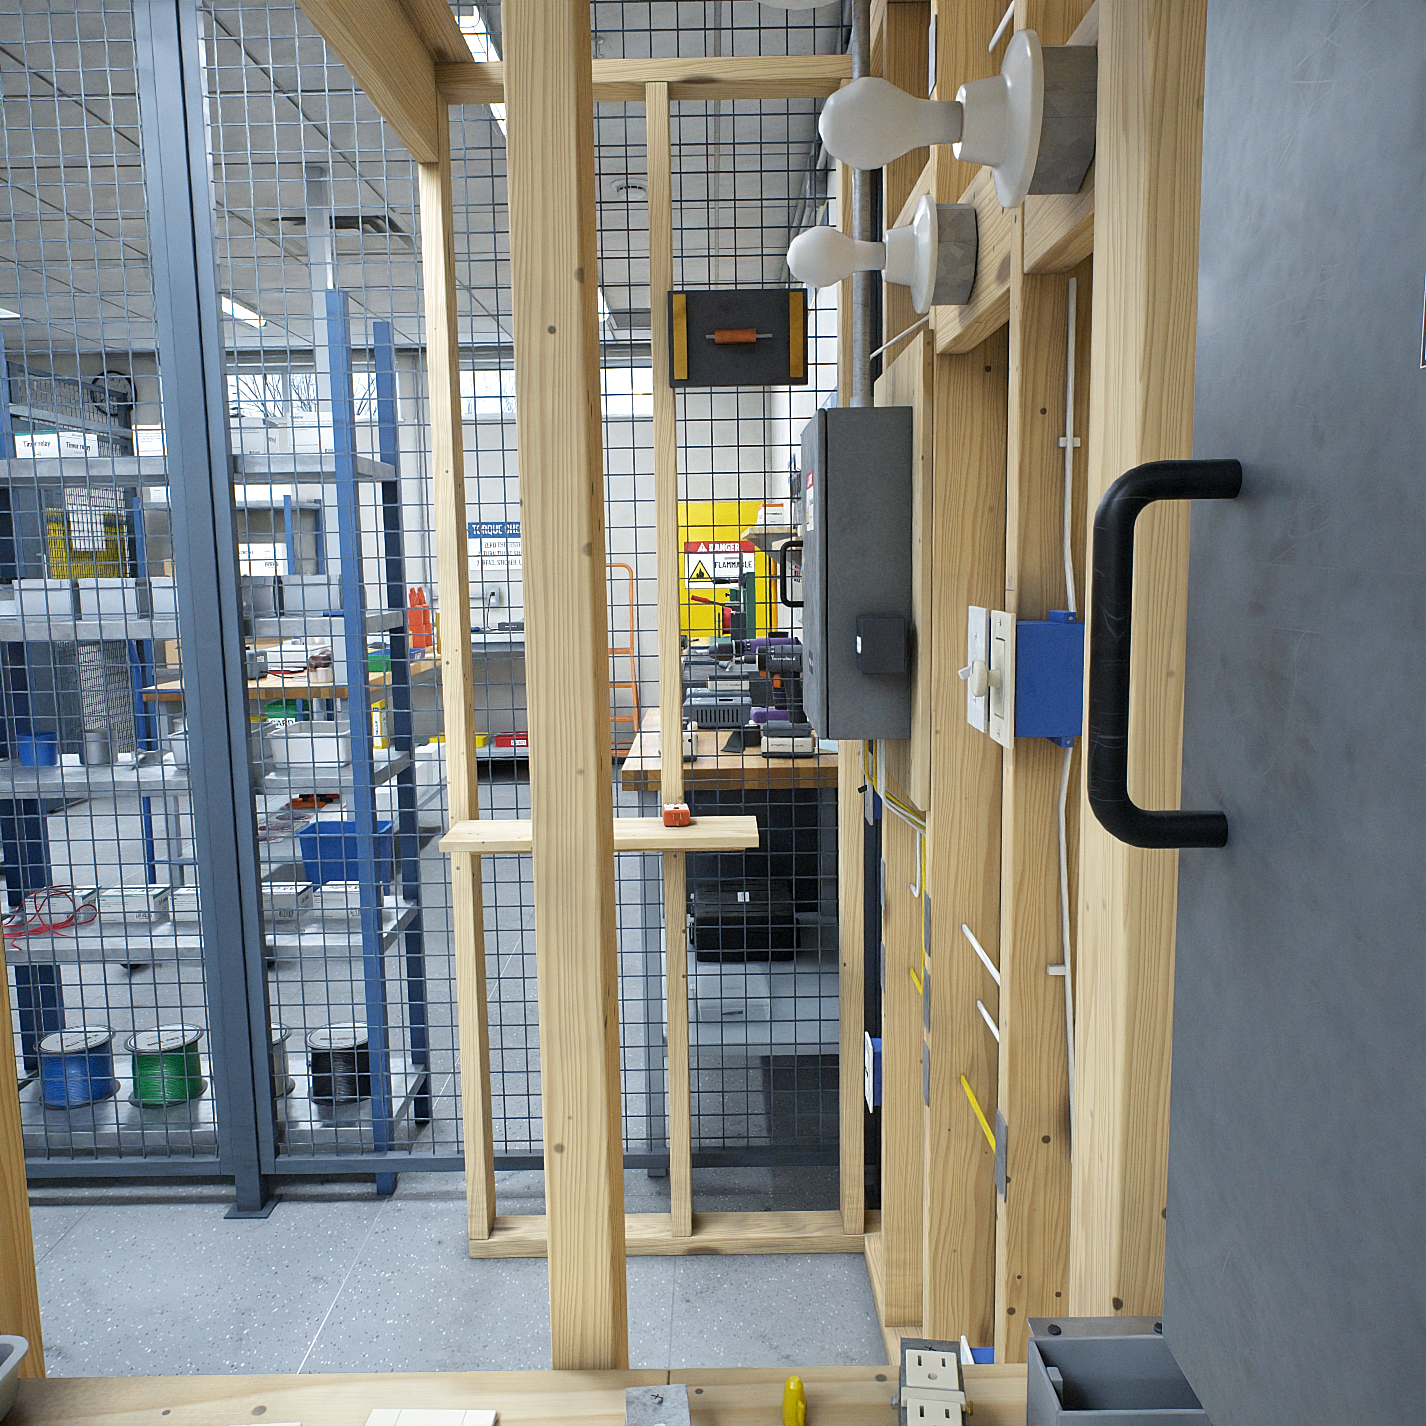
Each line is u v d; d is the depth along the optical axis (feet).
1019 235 3.347
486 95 6.815
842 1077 7.507
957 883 4.942
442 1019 11.543
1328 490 0.842
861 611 5.033
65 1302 7.198
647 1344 6.722
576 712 2.156
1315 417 0.858
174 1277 7.432
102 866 17.672
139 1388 2.267
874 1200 8.148
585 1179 2.272
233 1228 7.969
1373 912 0.793
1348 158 0.808
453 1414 2.160
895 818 6.266
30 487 8.706
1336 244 0.825
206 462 7.494
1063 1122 3.672
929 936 4.972
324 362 13.502
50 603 8.151
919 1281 6.605
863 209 5.257
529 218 2.045
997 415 4.697
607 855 2.329
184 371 7.422
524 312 2.066
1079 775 3.531
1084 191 2.782
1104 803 1.016
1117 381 2.197
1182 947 1.122
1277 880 0.929
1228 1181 1.028
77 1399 2.240
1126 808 1.016
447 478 6.943
